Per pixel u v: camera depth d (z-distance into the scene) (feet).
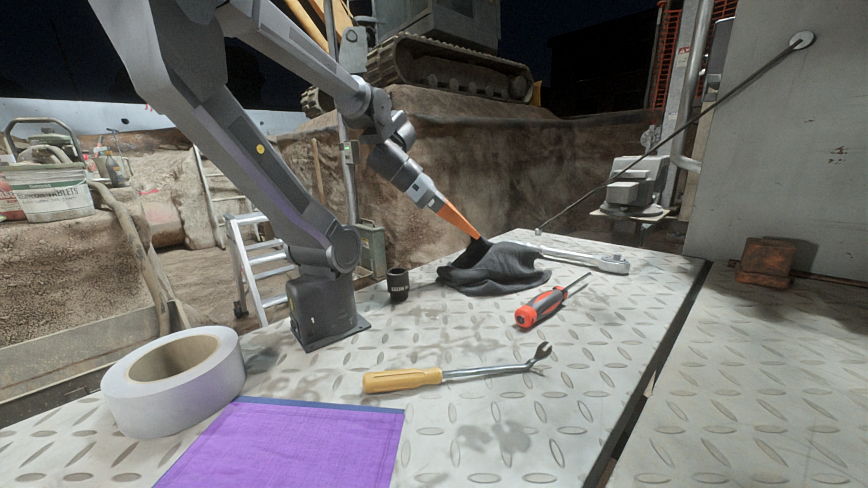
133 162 15.425
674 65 7.657
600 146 13.728
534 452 0.844
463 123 9.294
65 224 4.524
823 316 1.374
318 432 0.928
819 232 1.699
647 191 2.785
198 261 11.427
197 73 0.773
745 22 1.708
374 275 8.856
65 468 0.870
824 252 1.704
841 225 1.640
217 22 0.777
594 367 1.144
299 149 12.717
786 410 0.929
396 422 0.948
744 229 1.909
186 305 6.528
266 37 0.990
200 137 0.884
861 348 1.167
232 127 0.883
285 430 0.941
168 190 12.606
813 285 1.645
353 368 1.206
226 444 0.906
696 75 1.997
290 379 1.166
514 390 1.058
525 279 1.860
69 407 1.088
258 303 5.687
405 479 0.793
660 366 2.437
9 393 4.240
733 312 1.441
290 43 1.047
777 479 0.748
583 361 1.177
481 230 9.686
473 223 9.537
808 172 1.676
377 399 1.050
